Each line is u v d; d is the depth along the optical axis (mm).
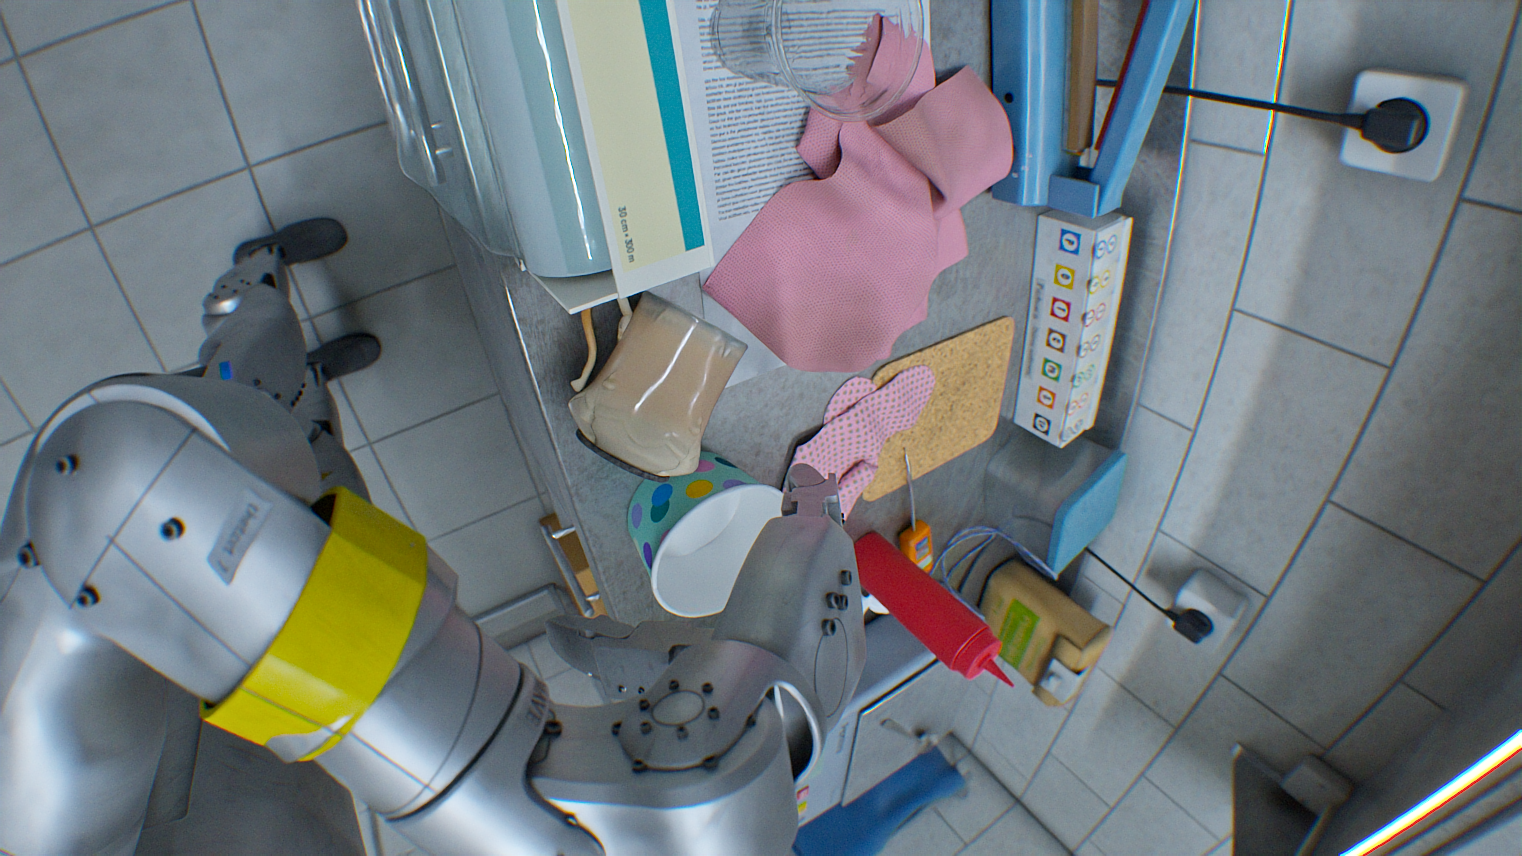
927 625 522
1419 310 341
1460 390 326
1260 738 556
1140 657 710
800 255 433
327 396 935
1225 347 508
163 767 224
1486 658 331
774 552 234
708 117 362
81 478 111
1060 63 415
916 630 532
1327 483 443
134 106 801
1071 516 596
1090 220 525
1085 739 849
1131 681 734
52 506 110
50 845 109
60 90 733
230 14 821
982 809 1075
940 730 761
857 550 606
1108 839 847
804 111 390
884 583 570
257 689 112
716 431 465
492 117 258
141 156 836
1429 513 363
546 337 372
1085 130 433
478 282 788
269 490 127
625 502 452
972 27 428
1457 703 351
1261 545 520
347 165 1013
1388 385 376
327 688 119
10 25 659
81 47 726
